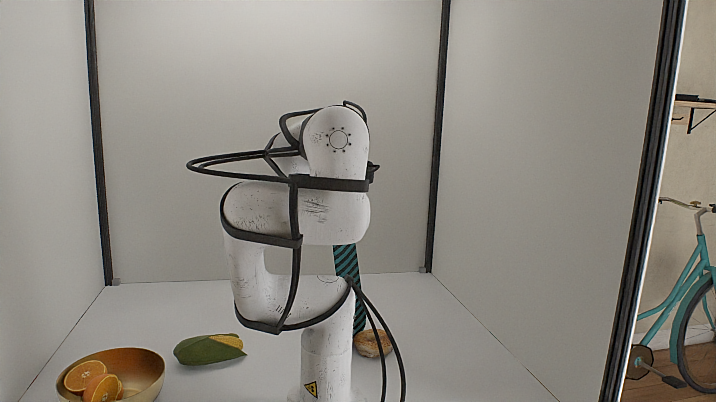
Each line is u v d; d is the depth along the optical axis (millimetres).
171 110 1302
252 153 686
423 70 1427
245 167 1379
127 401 749
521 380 963
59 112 1037
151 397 791
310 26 1331
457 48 1339
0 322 775
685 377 2316
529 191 995
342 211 529
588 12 803
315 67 1359
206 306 1252
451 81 1385
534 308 979
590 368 808
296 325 663
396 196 1498
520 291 1032
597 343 792
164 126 1307
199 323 1157
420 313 1261
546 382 936
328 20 1337
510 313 1073
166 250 1384
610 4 750
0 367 769
